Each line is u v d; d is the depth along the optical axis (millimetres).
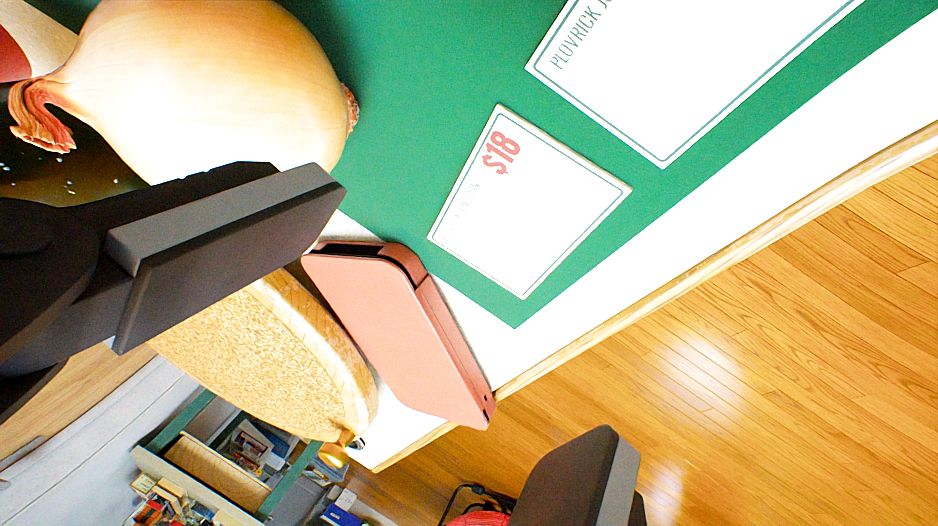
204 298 77
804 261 1108
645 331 1477
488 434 2445
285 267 328
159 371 1647
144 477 1948
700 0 125
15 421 1262
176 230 62
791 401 1413
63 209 60
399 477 3586
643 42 138
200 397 1891
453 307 275
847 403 1331
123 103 142
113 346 69
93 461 1504
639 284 205
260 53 146
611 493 75
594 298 222
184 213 64
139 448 1715
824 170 145
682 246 183
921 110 128
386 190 228
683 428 1719
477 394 299
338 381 328
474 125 183
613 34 140
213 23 141
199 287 72
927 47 120
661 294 203
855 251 1044
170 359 479
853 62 123
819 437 1462
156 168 152
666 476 1983
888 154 136
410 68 178
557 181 181
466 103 178
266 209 72
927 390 1207
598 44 143
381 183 227
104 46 141
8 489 1409
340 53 187
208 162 149
